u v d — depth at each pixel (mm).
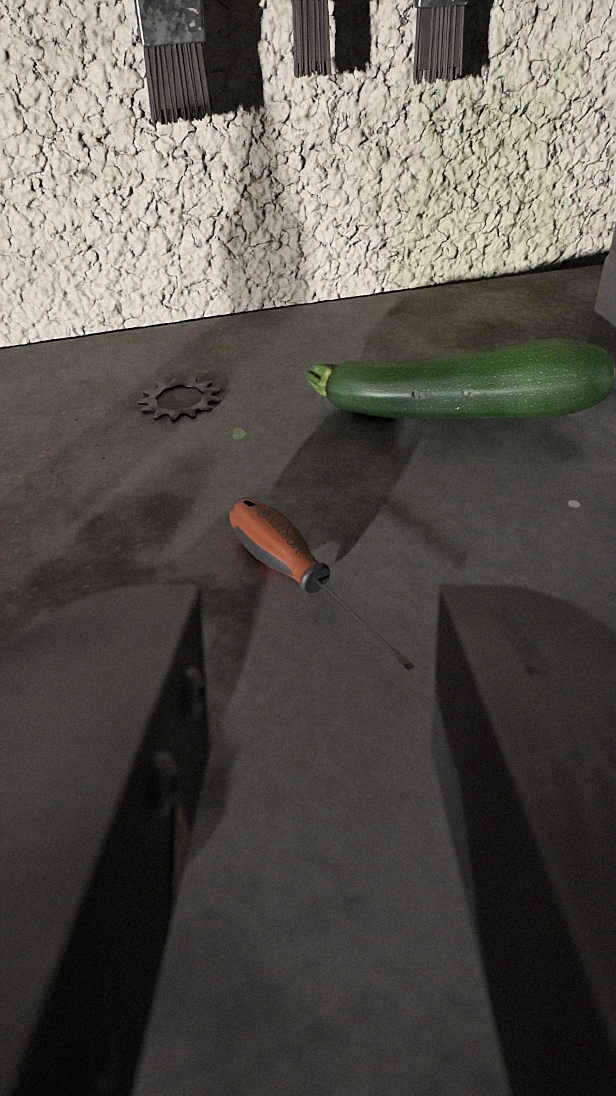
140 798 65
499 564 415
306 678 360
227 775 323
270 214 618
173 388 564
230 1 516
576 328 619
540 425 515
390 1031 249
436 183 635
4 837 54
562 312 642
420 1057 244
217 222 608
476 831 75
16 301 609
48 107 530
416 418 518
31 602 404
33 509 463
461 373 493
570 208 680
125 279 620
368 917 277
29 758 63
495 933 67
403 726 339
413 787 316
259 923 277
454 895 282
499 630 85
